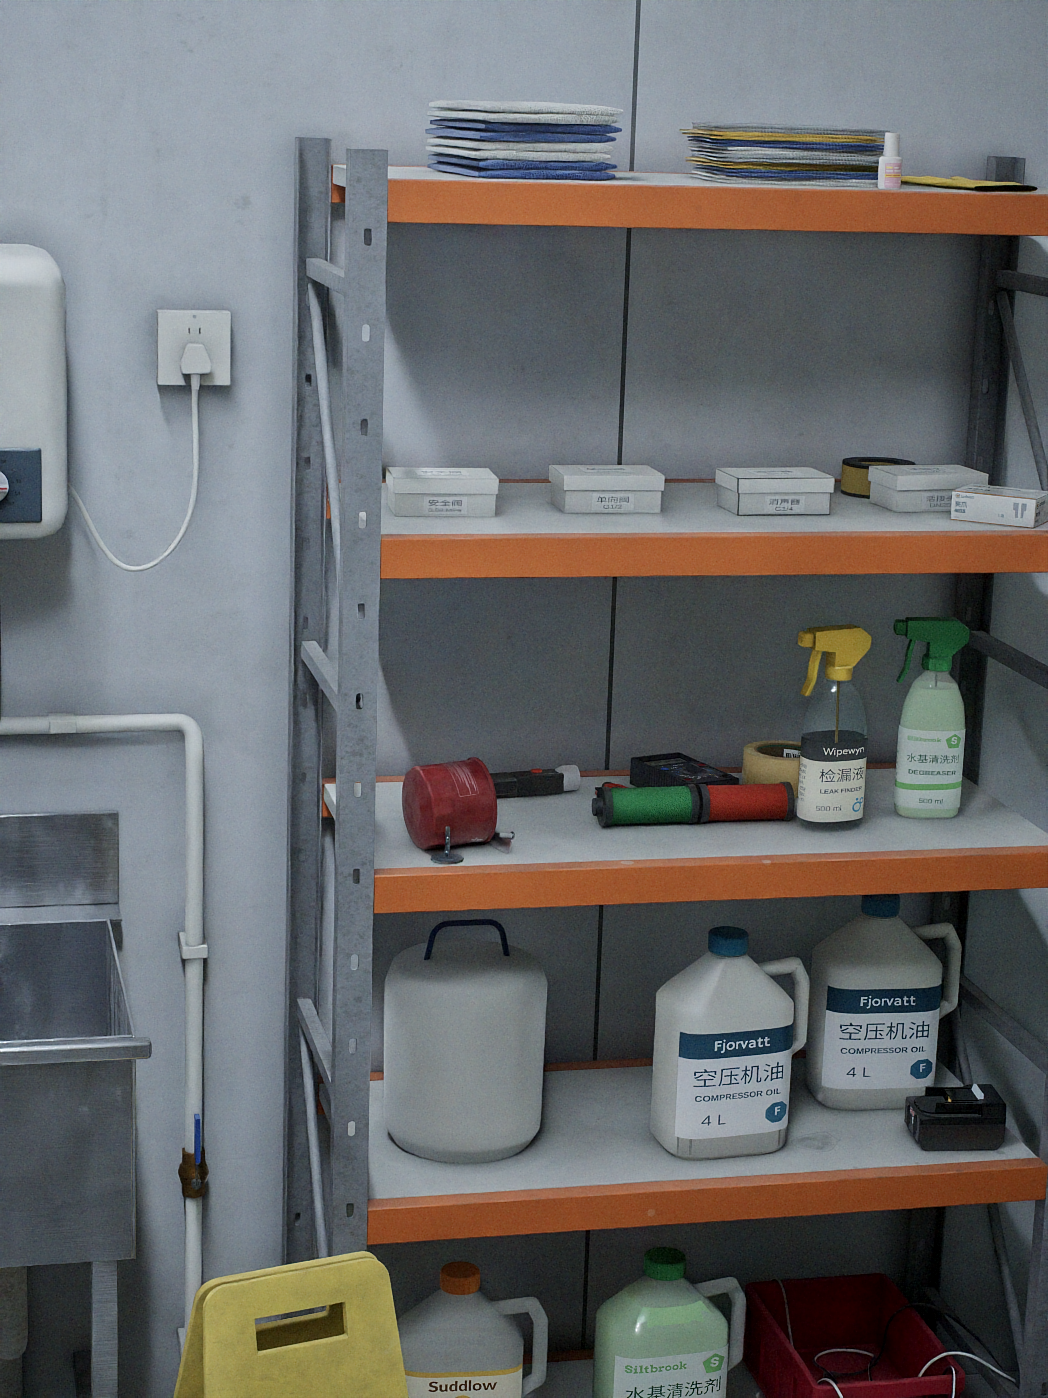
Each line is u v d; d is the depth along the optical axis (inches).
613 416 129.78
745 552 114.82
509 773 128.39
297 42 122.17
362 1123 117.22
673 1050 124.04
